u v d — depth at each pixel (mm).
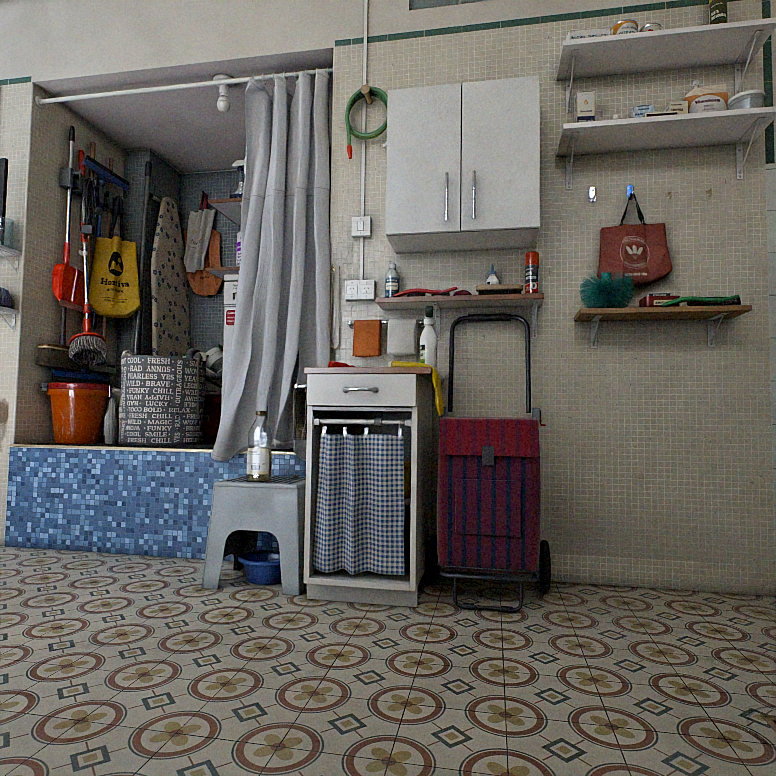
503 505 1741
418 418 1782
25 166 2616
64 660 1342
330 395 1797
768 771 951
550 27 2192
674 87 2092
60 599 1785
